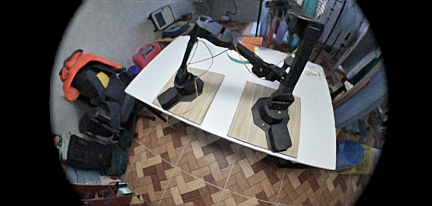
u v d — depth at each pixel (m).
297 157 0.417
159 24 1.487
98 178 0.673
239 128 0.504
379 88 0.344
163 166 1.052
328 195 0.677
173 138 1.226
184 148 1.159
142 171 1.010
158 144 1.190
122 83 0.980
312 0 0.447
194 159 1.091
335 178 0.758
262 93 0.599
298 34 0.227
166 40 1.572
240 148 1.127
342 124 0.783
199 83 0.655
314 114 0.519
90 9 0.503
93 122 0.798
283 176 0.916
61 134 0.507
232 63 0.774
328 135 0.443
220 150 1.131
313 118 0.508
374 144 0.762
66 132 0.433
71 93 0.442
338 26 1.452
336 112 0.891
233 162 1.054
